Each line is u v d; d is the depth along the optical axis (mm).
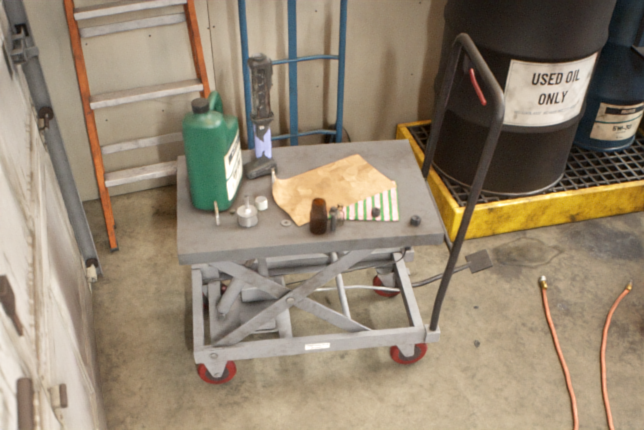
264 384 2286
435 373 2306
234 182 1844
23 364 1246
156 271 2604
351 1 2451
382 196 1888
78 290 2295
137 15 2300
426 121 2920
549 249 2661
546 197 2614
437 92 2512
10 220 1409
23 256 1476
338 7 2459
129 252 2670
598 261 2623
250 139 2487
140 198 2866
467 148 2513
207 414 2219
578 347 2369
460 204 2589
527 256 2635
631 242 2690
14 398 1154
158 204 2839
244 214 1799
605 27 2157
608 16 2124
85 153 2675
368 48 2622
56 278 1876
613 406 2222
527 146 2428
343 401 2243
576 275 2577
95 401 2066
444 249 2659
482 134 2434
